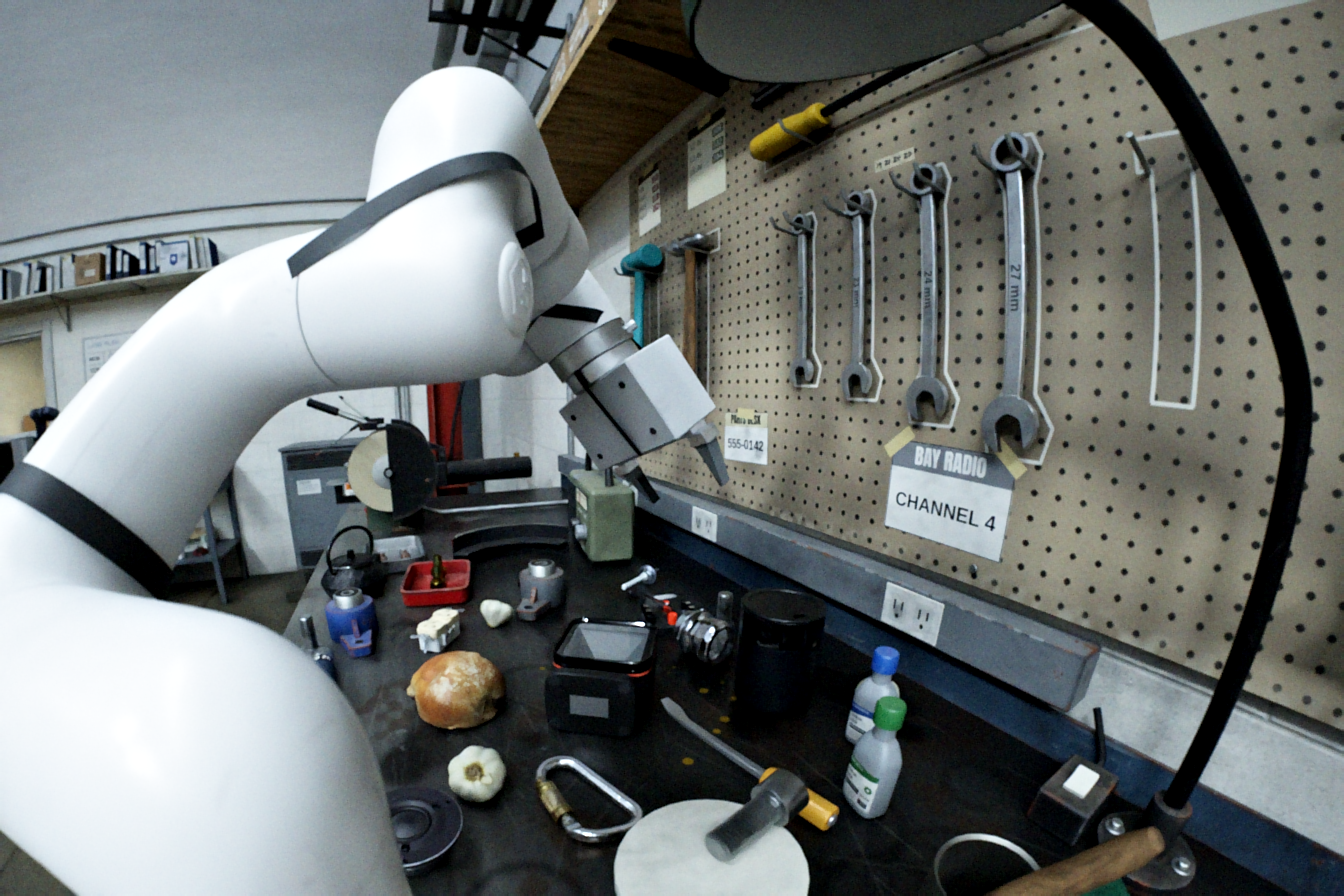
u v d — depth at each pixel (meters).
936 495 0.509
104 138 2.164
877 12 0.145
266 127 2.650
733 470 0.875
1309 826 0.161
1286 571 0.197
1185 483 0.269
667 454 1.092
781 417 0.742
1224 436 0.235
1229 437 0.232
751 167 0.702
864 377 0.566
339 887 0.085
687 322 0.890
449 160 0.167
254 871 0.069
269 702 0.082
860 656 0.616
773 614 0.482
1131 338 0.293
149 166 2.385
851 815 0.358
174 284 2.709
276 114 2.647
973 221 0.405
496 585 0.886
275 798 0.075
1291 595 0.193
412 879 0.304
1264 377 0.200
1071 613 0.370
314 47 2.578
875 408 0.575
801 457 0.712
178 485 0.170
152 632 0.081
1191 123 0.123
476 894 0.297
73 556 0.121
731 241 0.786
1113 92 0.238
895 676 0.561
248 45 2.380
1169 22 0.169
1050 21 0.256
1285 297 0.132
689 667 0.611
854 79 0.482
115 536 0.136
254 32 2.360
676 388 0.399
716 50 0.148
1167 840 0.220
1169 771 0.269
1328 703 0.160
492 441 3.387
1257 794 0.207
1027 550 0.412
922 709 0.490
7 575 0.097
